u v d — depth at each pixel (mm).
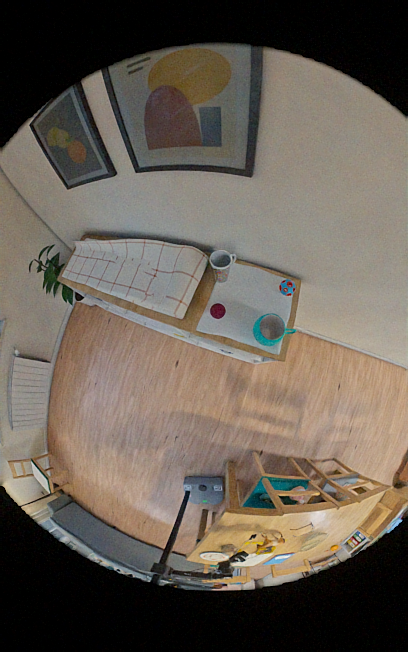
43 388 1162
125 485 1055
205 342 1080
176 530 447
